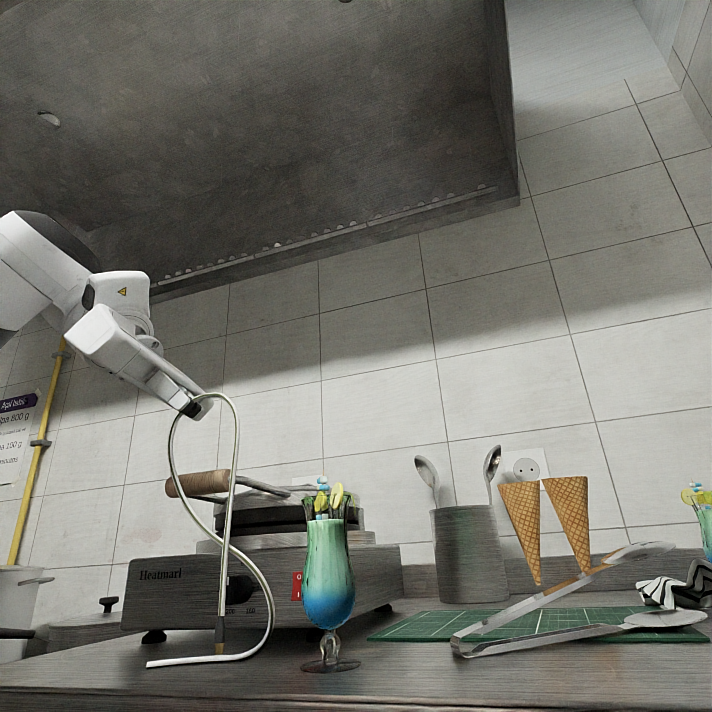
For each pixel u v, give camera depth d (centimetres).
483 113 125.1
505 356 101.3
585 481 66.0
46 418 140.2
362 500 99.8
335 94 124.2
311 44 111.8
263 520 59.1
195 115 127.5
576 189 111.1
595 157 112.7
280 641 49.0
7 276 46.6
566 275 103.6
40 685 36.1
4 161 137.7
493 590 72.2
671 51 112.4
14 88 117.4
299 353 120.4
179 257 145.2
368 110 129.3
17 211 48.7
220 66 115.4
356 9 105.2
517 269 108.3
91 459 130.8
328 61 115.8
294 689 30.4
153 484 120.2
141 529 116.1
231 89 121.1
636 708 23.7
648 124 111.2
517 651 37.1
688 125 107.6
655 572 75.7
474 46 114.6
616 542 81.5
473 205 114.7
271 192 142.2
